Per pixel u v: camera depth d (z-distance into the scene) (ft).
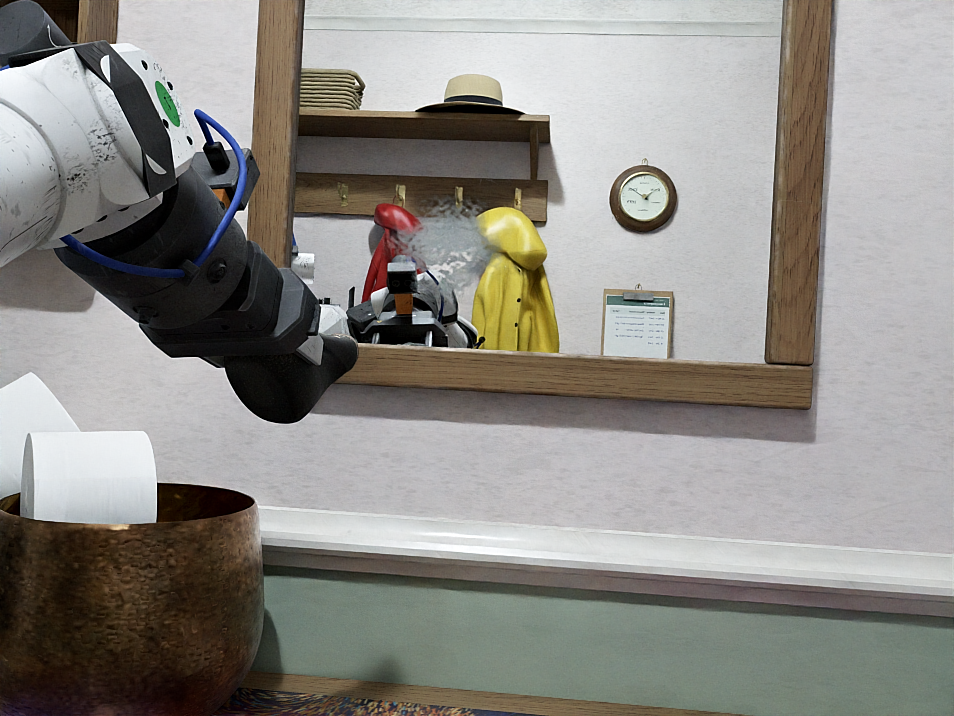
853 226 2.948
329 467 3.118
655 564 2.927
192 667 2.364
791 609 2.961
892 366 2.934
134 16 3.197
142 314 1.621
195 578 2.378
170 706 2.352
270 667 3.135
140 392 3.187
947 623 2.912
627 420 3.018
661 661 3.002
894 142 2.937
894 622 2.929
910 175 2.932
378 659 3.097
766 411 2.973
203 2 3.172
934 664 2.916
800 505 2.960
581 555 2.958
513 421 3.055
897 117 2.937
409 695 2.967
